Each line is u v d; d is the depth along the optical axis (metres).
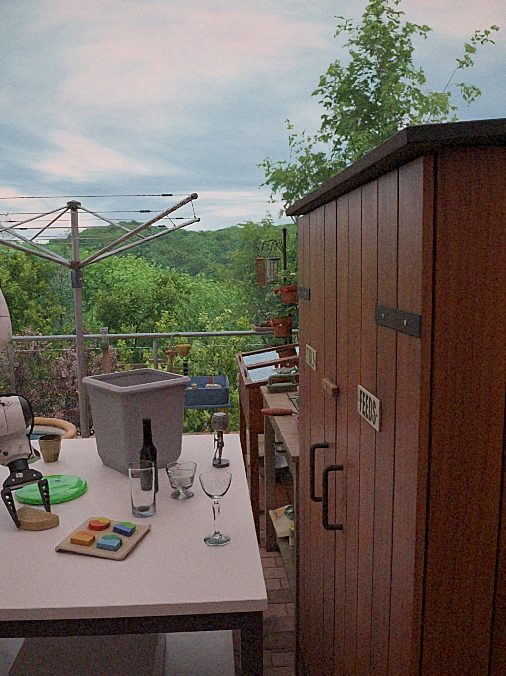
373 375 0.959
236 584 1.239
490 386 0.754
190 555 1.369
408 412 0.794
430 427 0.761
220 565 1.321
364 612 1.042
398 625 0.849
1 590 1.216
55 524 1.522
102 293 25.316
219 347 8.440
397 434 0.843
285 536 2.666
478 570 0.785
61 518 1.578
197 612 1.177
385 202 0.869
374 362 0.951
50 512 1.554
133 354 26.234
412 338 0.772
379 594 0.945
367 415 0.984
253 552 1.380
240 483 1.824
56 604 1.166
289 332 4.127
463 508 0.772
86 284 38.631
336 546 1.273
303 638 1.776
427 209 0.721
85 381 1.967
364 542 1.035
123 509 1.637
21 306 14.480
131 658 1.548
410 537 0.794
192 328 43.842
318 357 1.434
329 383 1.240
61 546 1.375
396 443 0.848
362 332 1.021
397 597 0.853
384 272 0.885
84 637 1.639
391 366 0.863
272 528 2.979
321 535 1.445
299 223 1.672
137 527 1.500
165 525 1.532
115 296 25.637
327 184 1.123
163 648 1.803
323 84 13.008
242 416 3.971
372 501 0.979
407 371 0.795
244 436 3.990
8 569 1.304
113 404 1.865
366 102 12.347
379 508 0.939
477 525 0.777
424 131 0.677
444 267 0.730
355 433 1.086
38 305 21.462
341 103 11.832
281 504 3.149
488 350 0.748
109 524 1.490
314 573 1.560
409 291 0.779
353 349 1.087
